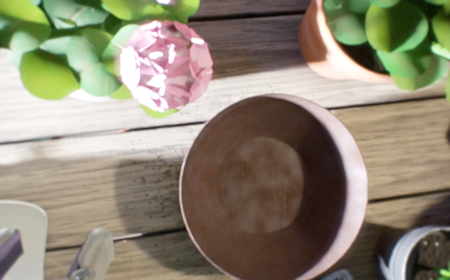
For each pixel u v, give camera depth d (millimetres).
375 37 308
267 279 400
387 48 315
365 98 474
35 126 413
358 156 417
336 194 439
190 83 191
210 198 431
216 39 448
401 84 349
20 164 410
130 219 425
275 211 448
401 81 348
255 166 447
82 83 277
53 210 413
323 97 466
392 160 477
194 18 449
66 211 415
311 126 433
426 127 486
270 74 457
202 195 421
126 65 196
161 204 430
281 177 451
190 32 192
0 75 410
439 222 484
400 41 314
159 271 428
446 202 486
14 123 410
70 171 418
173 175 435
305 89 463
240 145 445
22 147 411
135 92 191
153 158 432
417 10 312
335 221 431
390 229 473
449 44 292
